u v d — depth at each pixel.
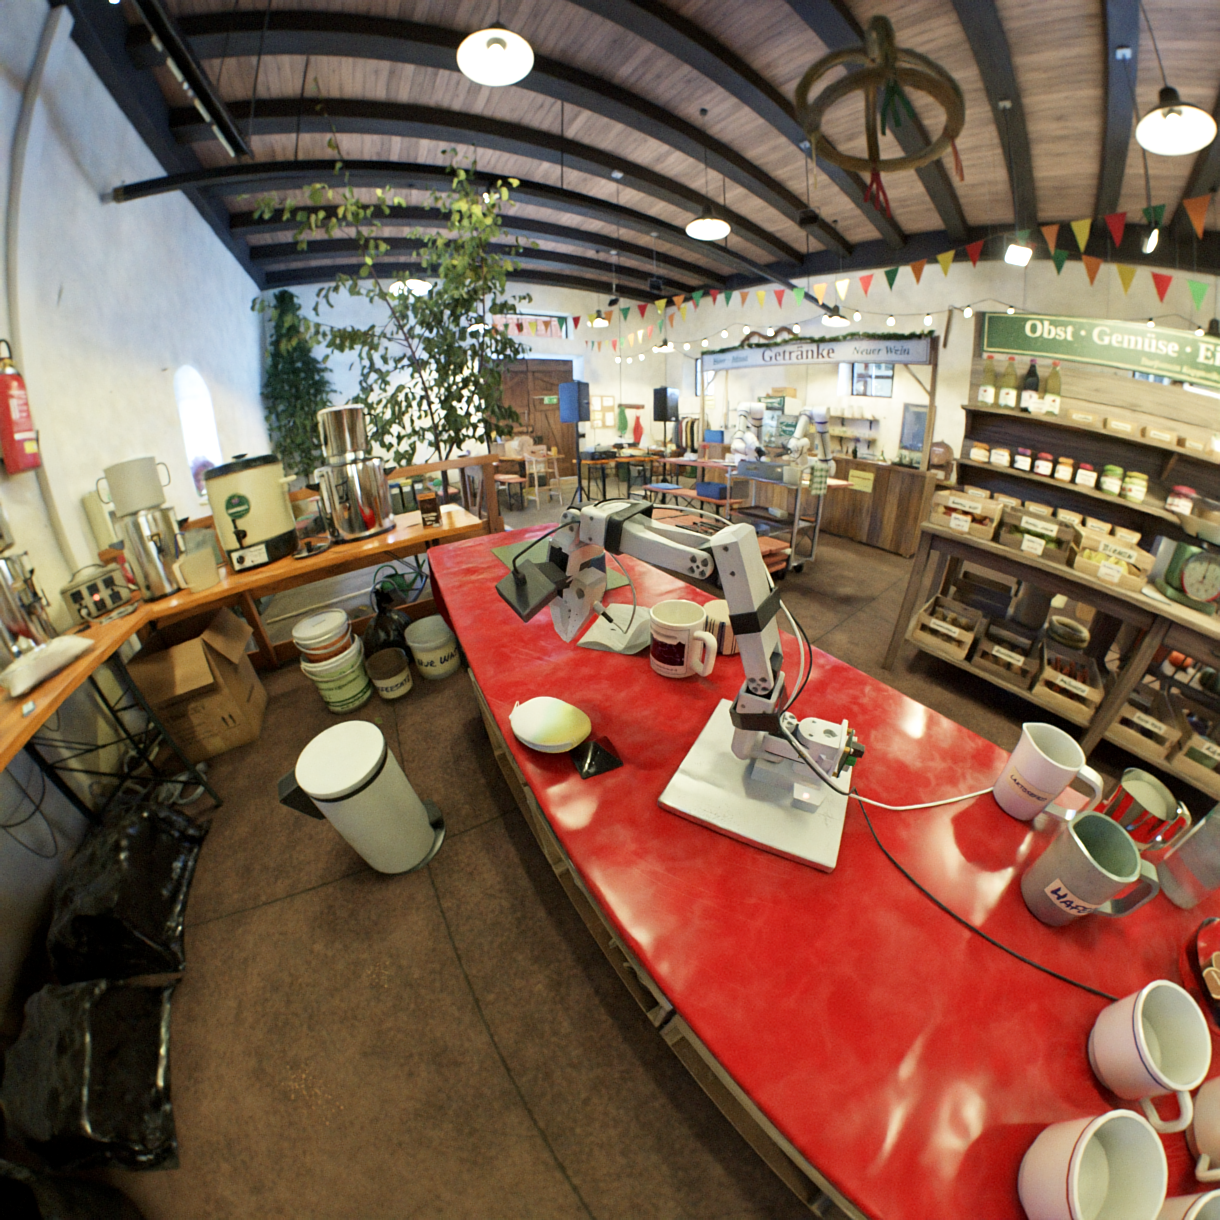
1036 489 1.304
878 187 1.440
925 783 0.334
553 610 0.436
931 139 1.464
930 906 0.214
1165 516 0.691
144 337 1.122
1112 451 0.915
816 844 0.283
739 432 3.361
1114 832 0.147
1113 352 0.749
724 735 0.422
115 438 1.018
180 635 1.120
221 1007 0.353
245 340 2.962
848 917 0.225
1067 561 1.003
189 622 1.143
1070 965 0.119
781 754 0.337
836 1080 0.118
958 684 1.552
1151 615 0.645
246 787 0.993
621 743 0.434
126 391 1.055
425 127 1.602
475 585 0.883
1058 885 0.155
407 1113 0.313
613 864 0.294
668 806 0.341
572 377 7.710
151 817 0.588
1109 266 1.460
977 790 0.308
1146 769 0.769
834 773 0.313
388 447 2.072
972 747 0.365
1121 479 0.846
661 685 0.535
